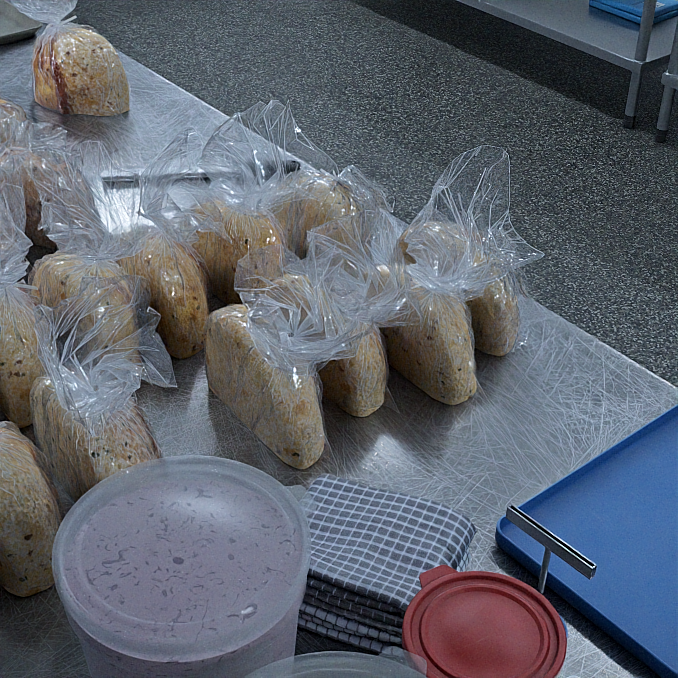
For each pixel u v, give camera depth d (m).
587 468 1.210
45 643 1.028
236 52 4.467
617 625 1.028
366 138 3.861
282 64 4.375
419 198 3.526
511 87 4.234
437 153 3.779
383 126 3.940
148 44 4.524
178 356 1.378
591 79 4.311
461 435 1.273
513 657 0.869
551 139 3.881
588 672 1.012
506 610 0.907
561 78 4.313
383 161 3.725
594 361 1.390
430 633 0.887
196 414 1.295
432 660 0.864
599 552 1.127
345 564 1.019
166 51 4.466
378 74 4.311
